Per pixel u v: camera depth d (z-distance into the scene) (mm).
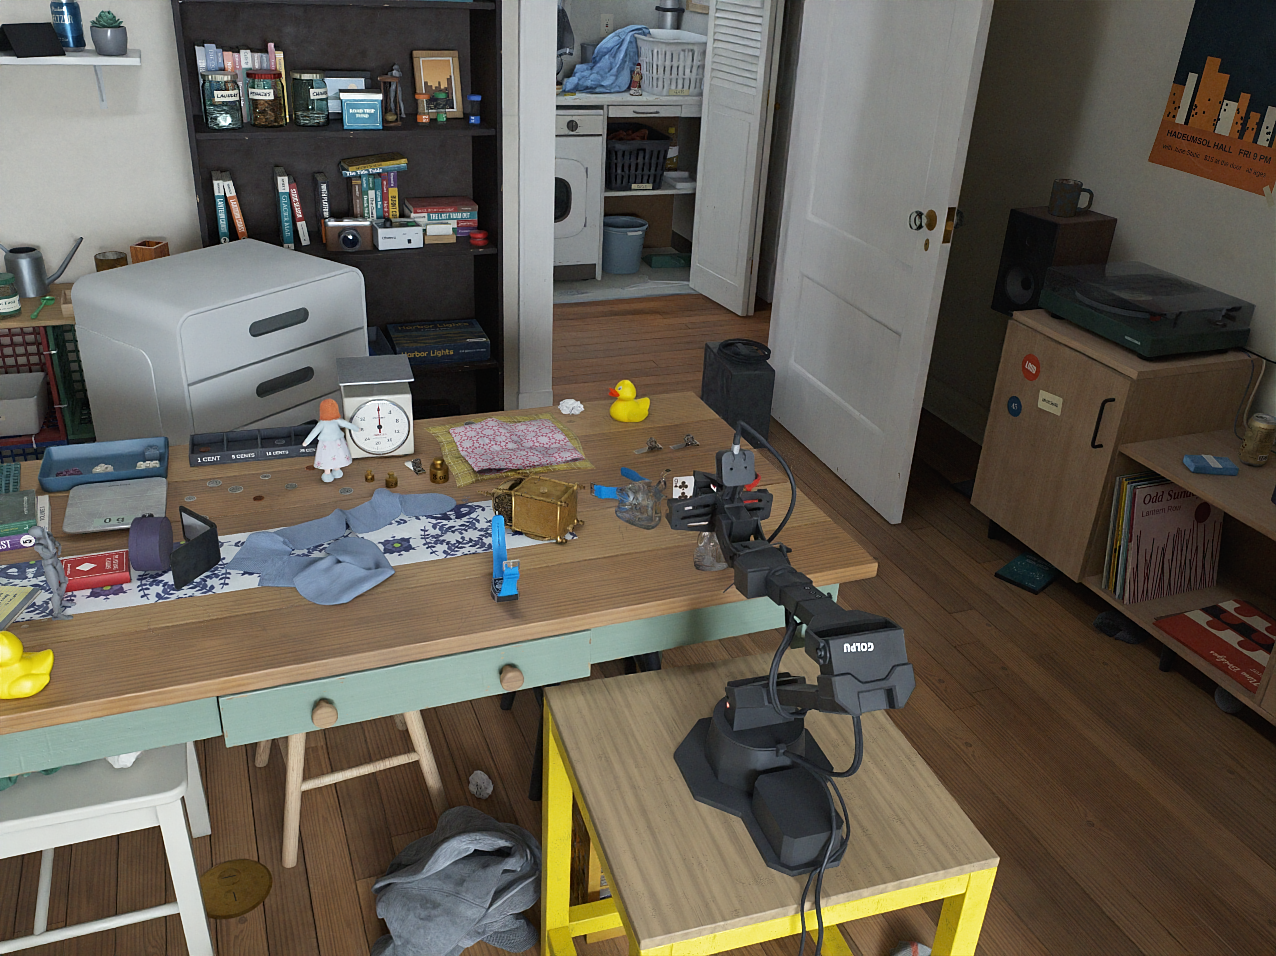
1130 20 3204
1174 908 2118
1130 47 3217
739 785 1457
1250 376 2859
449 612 1586
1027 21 3591
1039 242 3170
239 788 2273
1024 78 3637
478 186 3260
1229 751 2547
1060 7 3450
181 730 1485
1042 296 3067
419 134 2931
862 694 1172
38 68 2823
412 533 1777
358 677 1501
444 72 3082
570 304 5247
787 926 1317
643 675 1685
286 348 2512
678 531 1834
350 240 2995
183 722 1481
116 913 1986
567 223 5350
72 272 3063
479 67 3081
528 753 2416
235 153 3044
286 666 1454
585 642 1622
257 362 2464
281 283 2465
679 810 1432
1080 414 2896
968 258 4017
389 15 3036
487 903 1901
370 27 3032
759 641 2843
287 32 2960
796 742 1447
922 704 2645
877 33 3220
